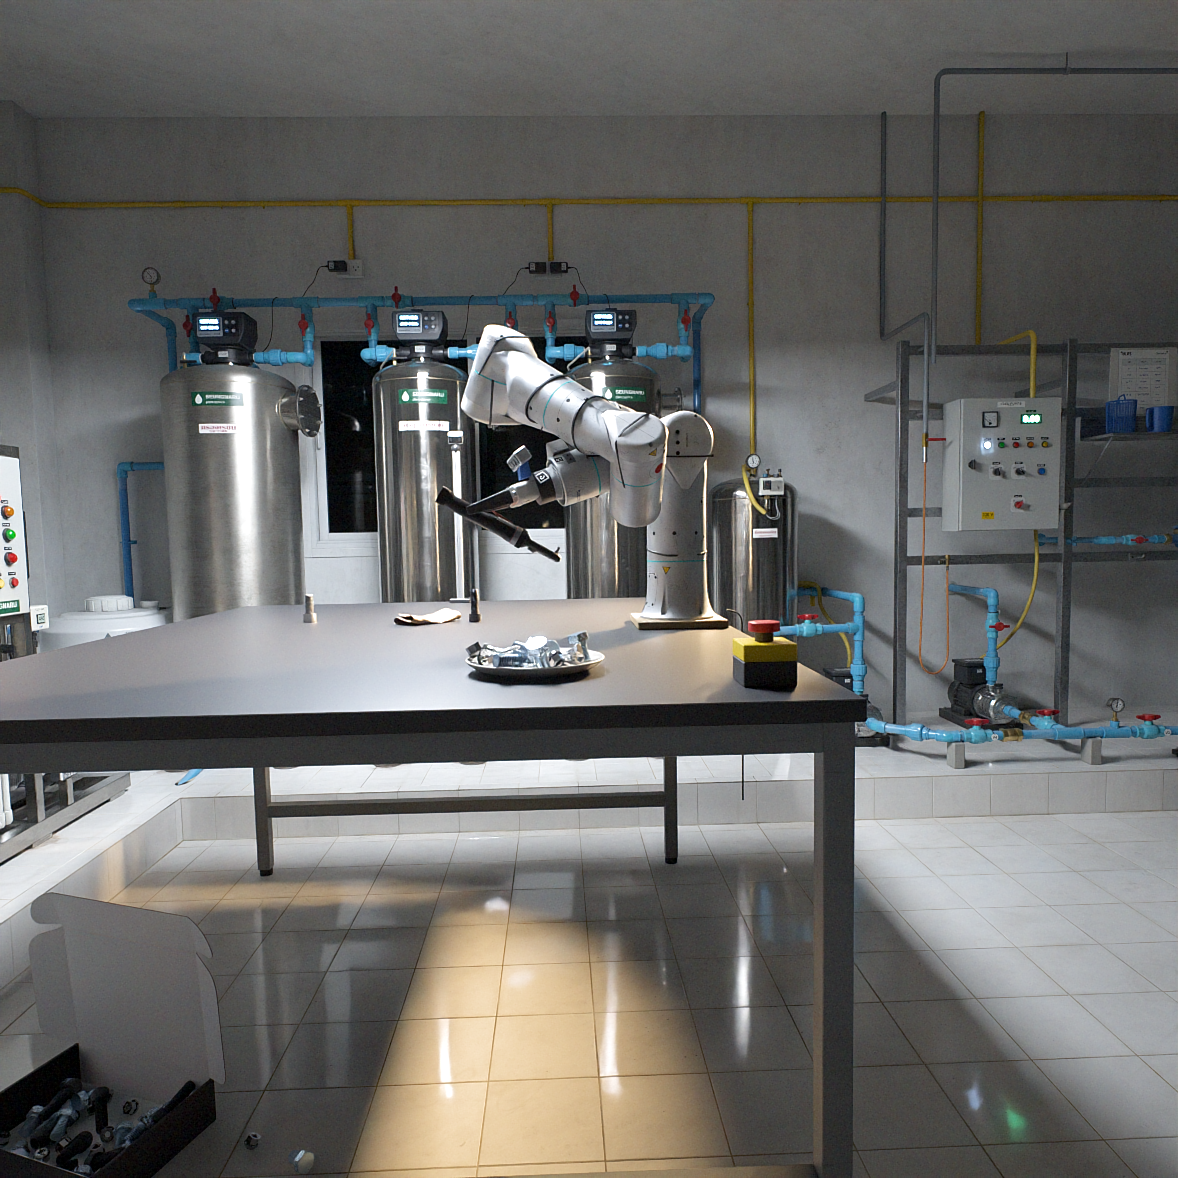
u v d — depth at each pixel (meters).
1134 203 3.718
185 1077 1.457
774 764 3.036
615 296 3.287
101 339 3.616
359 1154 1.354
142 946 1.447
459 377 3.051
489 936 2.083
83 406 3.635
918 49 3.160
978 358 3.748
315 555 3.712
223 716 0.923
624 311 3.095
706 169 3.645
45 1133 1.379
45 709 0.974
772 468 3.755
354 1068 1.575
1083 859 2.490
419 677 1.146
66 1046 1.661
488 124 3.600
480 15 2.902
